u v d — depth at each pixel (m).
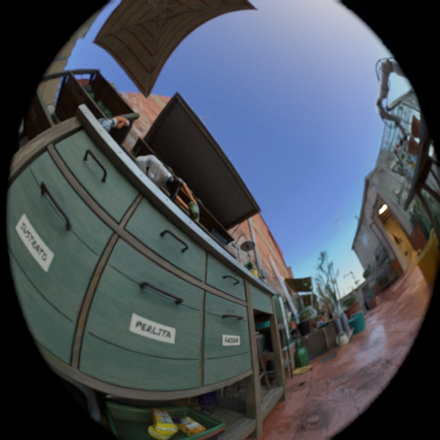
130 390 0.076
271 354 1.015
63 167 0.123
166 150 1.228
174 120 1.033
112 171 0.271
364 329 0.682
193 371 0.208
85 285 0.125
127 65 0.629
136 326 0.178
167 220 0.409
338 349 0.748
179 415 0.159
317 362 0.761
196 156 1.285
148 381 0.117
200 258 0.471
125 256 0.235
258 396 0.266
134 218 0.298
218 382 0.234
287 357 0.909
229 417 0.202
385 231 1.834
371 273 2.831
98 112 0.374
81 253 0.140
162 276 0.302
